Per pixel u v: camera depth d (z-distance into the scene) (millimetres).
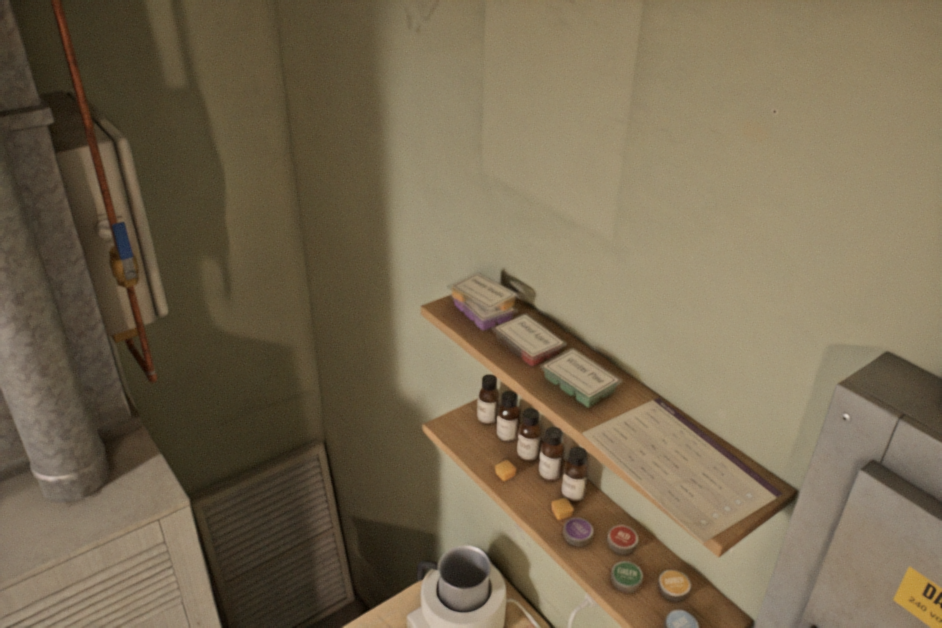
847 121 783
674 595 1137
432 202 1466
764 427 997
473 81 1248
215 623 1422
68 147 1213
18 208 1023
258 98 1804
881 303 817
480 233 1371
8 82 1046
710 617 1127
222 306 1989
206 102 1735
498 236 1330
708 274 989
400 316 1730
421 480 1927
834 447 804
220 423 2149
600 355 1207
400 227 1598
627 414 1092
